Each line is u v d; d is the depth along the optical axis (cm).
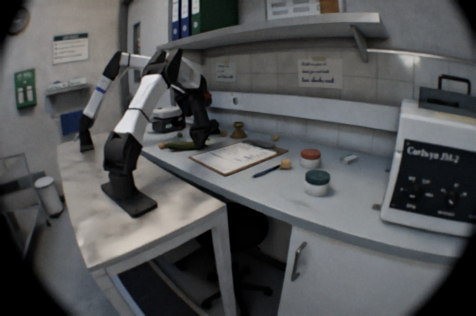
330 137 91.1
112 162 47.8
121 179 45.7
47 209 155.1
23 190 149.2
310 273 50.7
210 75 130.1
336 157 80.0
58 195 172.1
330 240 45.3
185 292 108.5
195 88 85.0
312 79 90.8
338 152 84.9
